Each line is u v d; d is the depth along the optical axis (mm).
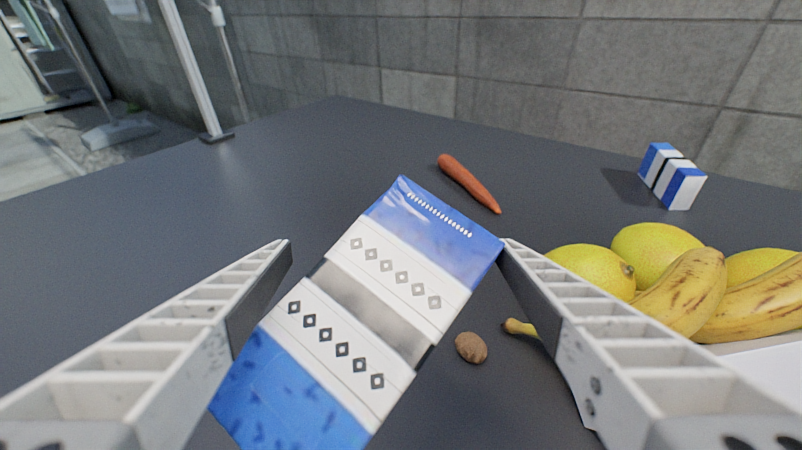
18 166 2753
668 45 883
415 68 1395
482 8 1123
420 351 109
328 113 868
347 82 1680
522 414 249
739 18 785
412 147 664
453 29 1217
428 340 111
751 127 860
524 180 536
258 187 555
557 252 289
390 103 1571
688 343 74
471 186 492
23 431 54
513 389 264
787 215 432
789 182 866
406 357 109
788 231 406
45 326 336
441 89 1367
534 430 240
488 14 1120
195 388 73
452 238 127
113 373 66
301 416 102
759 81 813
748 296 231
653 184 490
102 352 73
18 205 540
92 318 341
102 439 53
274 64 1982
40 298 368
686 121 935
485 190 478
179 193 550
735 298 235
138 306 352
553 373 273
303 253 411
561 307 88
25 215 514
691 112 919
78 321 339
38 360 304
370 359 109
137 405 58
